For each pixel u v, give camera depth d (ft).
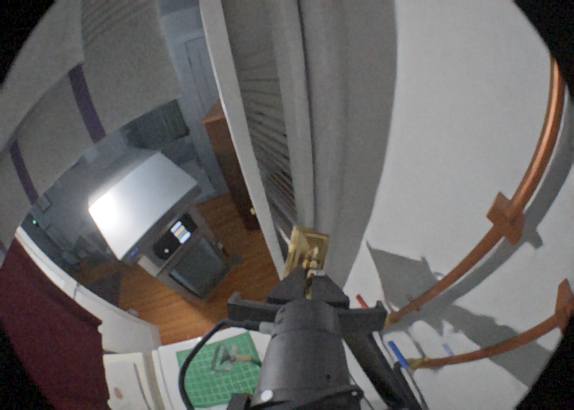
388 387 1.409
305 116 0.937
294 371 0.224
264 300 4.678
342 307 0.484
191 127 5.965
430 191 0.582
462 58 0.233
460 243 0.489
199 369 1.306
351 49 0.605
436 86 0.376
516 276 0.231
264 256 5.736
